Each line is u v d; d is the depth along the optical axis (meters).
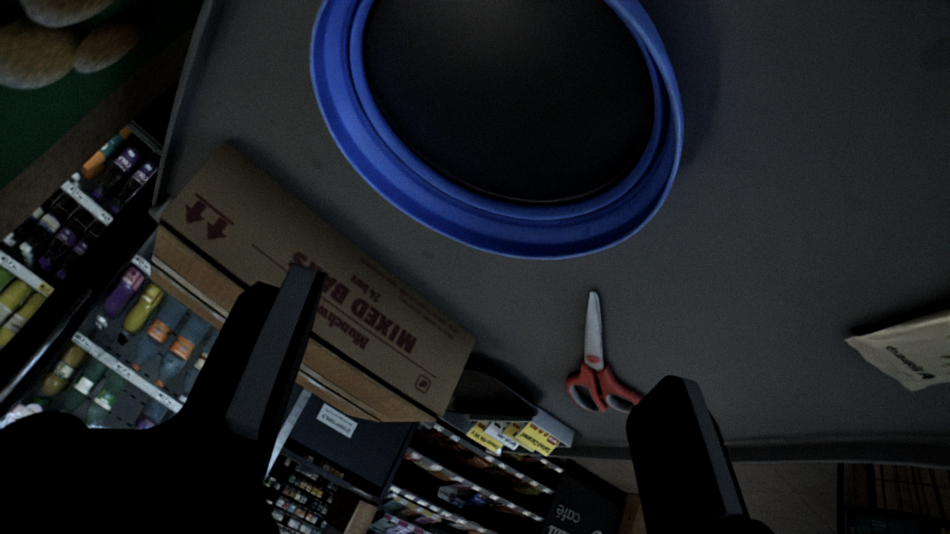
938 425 0.298
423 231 0.363
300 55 0.268
